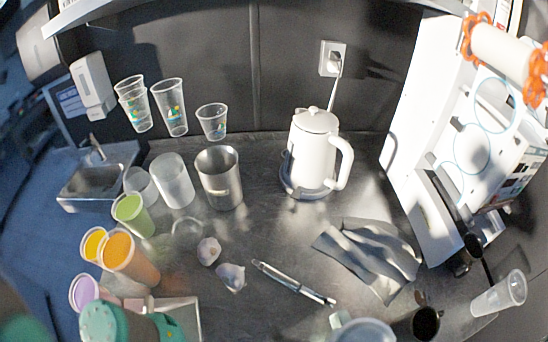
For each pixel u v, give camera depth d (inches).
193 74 24.74
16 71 52.26
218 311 15.86
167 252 19.41
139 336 8.56
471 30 7.76
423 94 16.28
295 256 19.74
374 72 25.83
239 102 28.62
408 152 20.02
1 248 37.57
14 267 35.49
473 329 11.99
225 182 20.06
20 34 8.36
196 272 18.24
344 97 28.87
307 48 23.46
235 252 19.91
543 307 6.00
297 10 19.76
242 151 30.24
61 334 28.49
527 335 6.52
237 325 15.11
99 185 32.22
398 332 12.39
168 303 15.26
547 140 8.49
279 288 17.56
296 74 26.10
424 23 13.21
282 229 21.80
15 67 49.93
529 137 7.39
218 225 21.95
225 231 21.49
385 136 32.55
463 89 11.94
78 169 28.73
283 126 32.18
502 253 14.72
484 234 15.94
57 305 34.37
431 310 11.85
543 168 9.39
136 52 20.84
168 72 23.91
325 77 26.53
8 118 53.26
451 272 17.15
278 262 19.31
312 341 14.20
